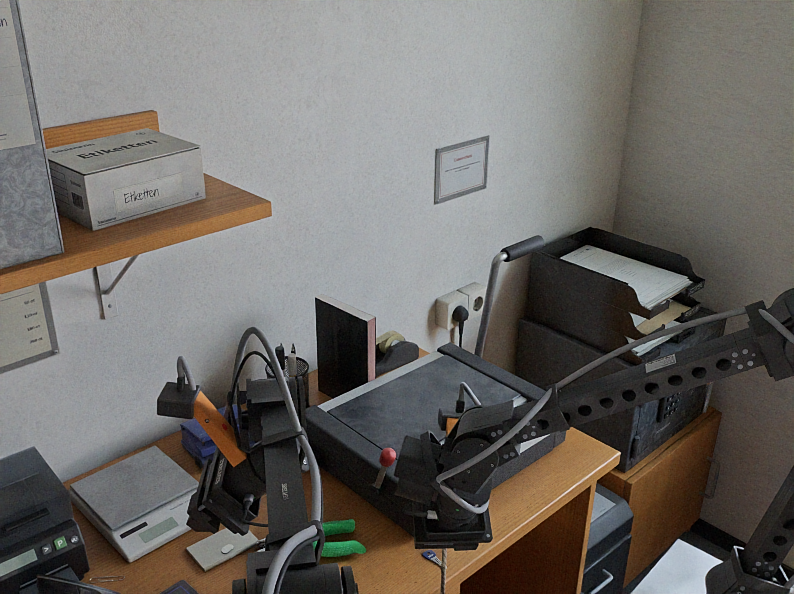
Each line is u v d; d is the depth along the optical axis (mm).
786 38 1933
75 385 1378
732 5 2001
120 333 1405
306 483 1407
